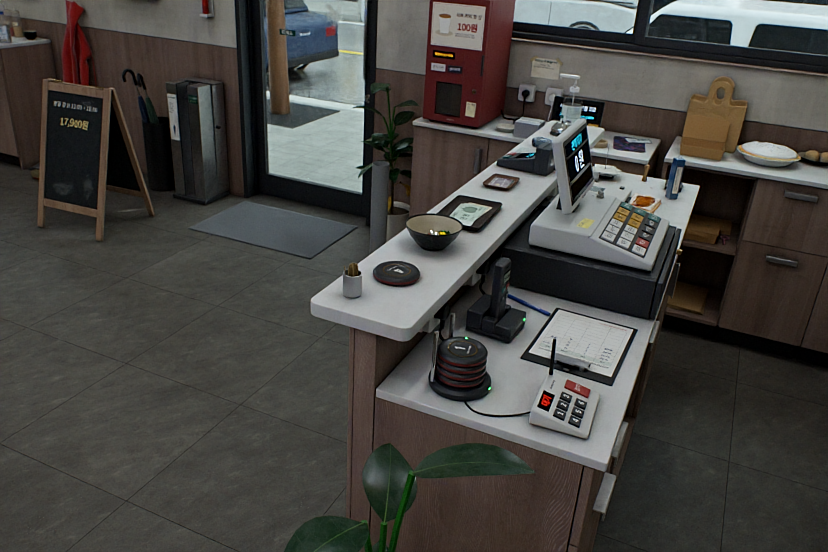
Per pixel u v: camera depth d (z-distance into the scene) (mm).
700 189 3652
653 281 1692
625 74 3614
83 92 4051
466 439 1365
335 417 2803
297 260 4088
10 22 5305
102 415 2733
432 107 3663
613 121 3725
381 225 3888
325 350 3240
